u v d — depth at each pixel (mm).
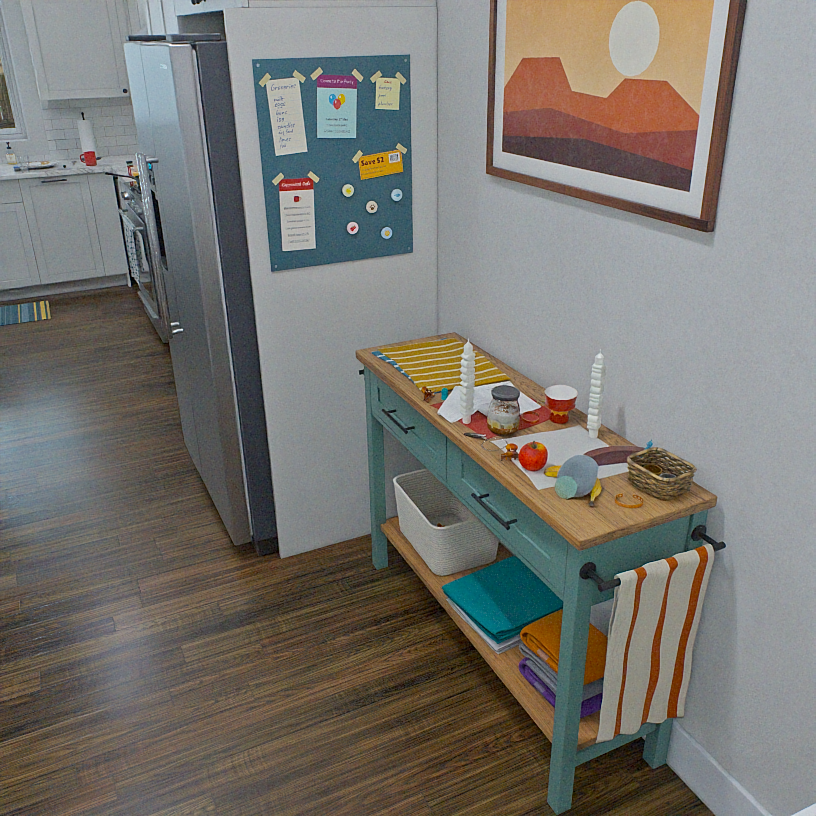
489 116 2264
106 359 4840
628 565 1739
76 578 2881
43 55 5664
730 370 1664
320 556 2976
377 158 2535
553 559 1750
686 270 1721
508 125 2205
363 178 2538
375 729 2232
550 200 2117
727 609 1814
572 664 1773
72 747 2194
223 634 2597
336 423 2848
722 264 1628
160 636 2594
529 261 2264
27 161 6145
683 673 1847
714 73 1537
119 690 2382
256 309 2556
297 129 2391
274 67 2297
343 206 2547
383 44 2414
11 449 3797
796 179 1434
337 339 2723
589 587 1697
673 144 1669
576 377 2168
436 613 2673
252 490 2831
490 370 2389
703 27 1539
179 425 4000
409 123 2538
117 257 6120
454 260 2670
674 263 1750
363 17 2358
